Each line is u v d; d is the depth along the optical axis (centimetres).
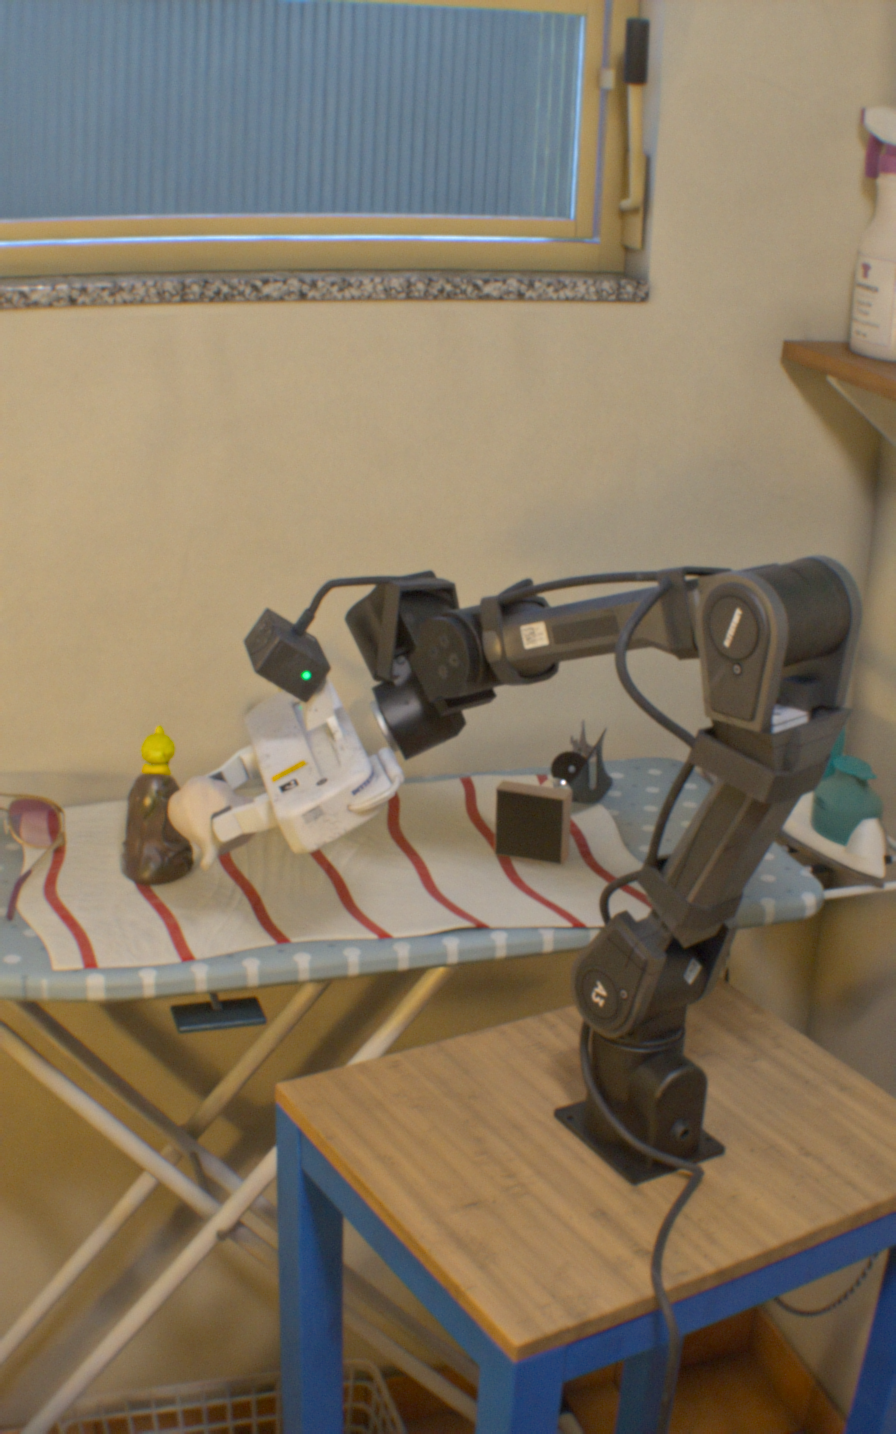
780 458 171.6
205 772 163.7
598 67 158.2
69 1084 142.0
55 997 127.7
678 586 105.4
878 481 175.9
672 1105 116.0
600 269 164.5
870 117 154.4
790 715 104.7
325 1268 129.4
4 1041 138.2
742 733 102.5
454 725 128.1
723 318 164.4
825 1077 129.6
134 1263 180.7
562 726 174.3
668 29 152.3
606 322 160.8
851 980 188.2
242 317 149.8
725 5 153.1
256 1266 185.9
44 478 149.1
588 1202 114.0
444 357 157.0
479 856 150.6
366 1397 196.9
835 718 104.4
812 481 173.7
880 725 179.4
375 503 159.8
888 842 162.7
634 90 149.2
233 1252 184.2
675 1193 115.2
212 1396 190.8
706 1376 210.2
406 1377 197.7
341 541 160.1
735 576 99.9
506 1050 131.8
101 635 155.8
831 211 163.9
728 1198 114.8
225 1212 148.7
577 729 174.9
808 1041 134.5
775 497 173.0
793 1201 114.6
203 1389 181.7
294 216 154.5
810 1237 111.7
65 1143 172.8
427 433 159.1
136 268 150.5
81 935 133.2
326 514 158.7
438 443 159.7
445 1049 131.5
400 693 127.4
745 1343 214.2
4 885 140.5
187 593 157.0
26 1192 173.4
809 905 146.3
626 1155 118.5
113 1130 144.4
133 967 129.4
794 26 155.9
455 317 156.0
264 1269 186.4
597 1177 116.7
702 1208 113.7
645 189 159.4
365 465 158.2
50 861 144.9
